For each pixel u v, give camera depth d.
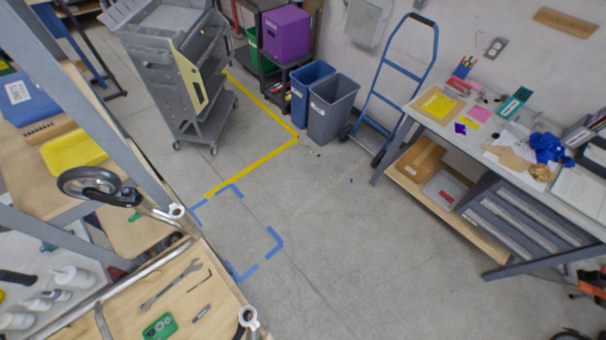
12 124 0.636
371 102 2.391
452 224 1.744
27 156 0.585
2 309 0.735
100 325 0.620
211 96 2.139
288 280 1.667
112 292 0.695
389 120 2.346
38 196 0.530
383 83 2.171
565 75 1.301
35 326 0.718
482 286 1.735
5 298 0.751
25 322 0.698
